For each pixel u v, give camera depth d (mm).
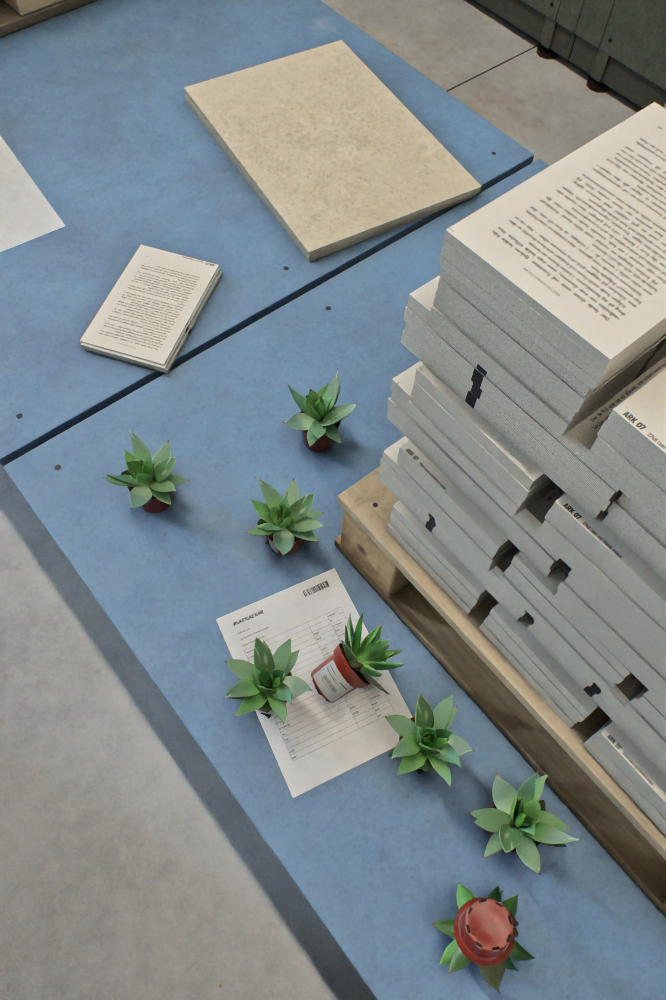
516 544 674
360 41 1579
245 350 1174
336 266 1266
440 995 774
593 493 543
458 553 787
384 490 904
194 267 1232
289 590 983
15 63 1511
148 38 1564
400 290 1243
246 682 848
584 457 527
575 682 738
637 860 823
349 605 975
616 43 2271
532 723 891
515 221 499
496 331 516
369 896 816
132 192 1339
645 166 529
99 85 1484
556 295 468
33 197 1326
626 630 597
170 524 1025
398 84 1511
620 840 833
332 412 1030
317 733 897
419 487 739
